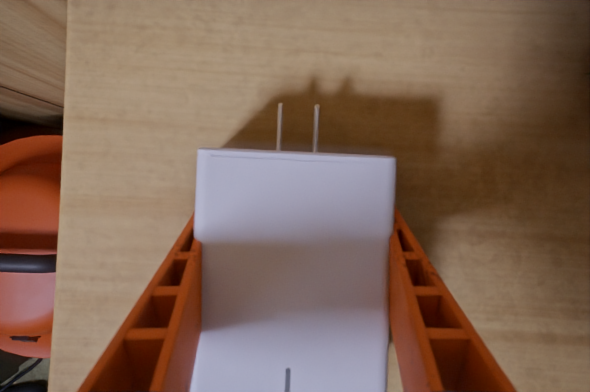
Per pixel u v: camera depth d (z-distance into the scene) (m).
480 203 0.193
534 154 0.194
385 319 0.156
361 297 0.155
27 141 0.727
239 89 0.191
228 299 0.154
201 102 0.191
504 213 0.194
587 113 0.194
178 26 0.190
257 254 0.154
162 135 0.190
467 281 0.194
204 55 0.190
